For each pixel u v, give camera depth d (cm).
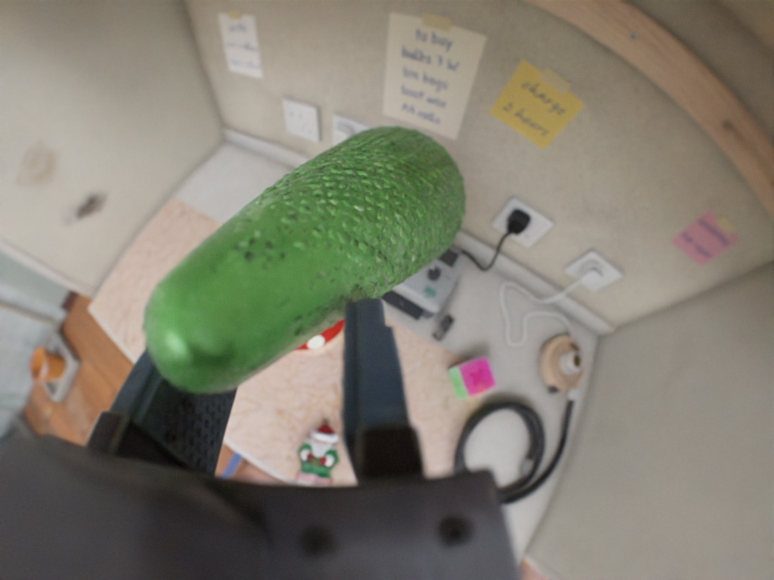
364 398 5.2
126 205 42.6
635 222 31.3
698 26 8.9
